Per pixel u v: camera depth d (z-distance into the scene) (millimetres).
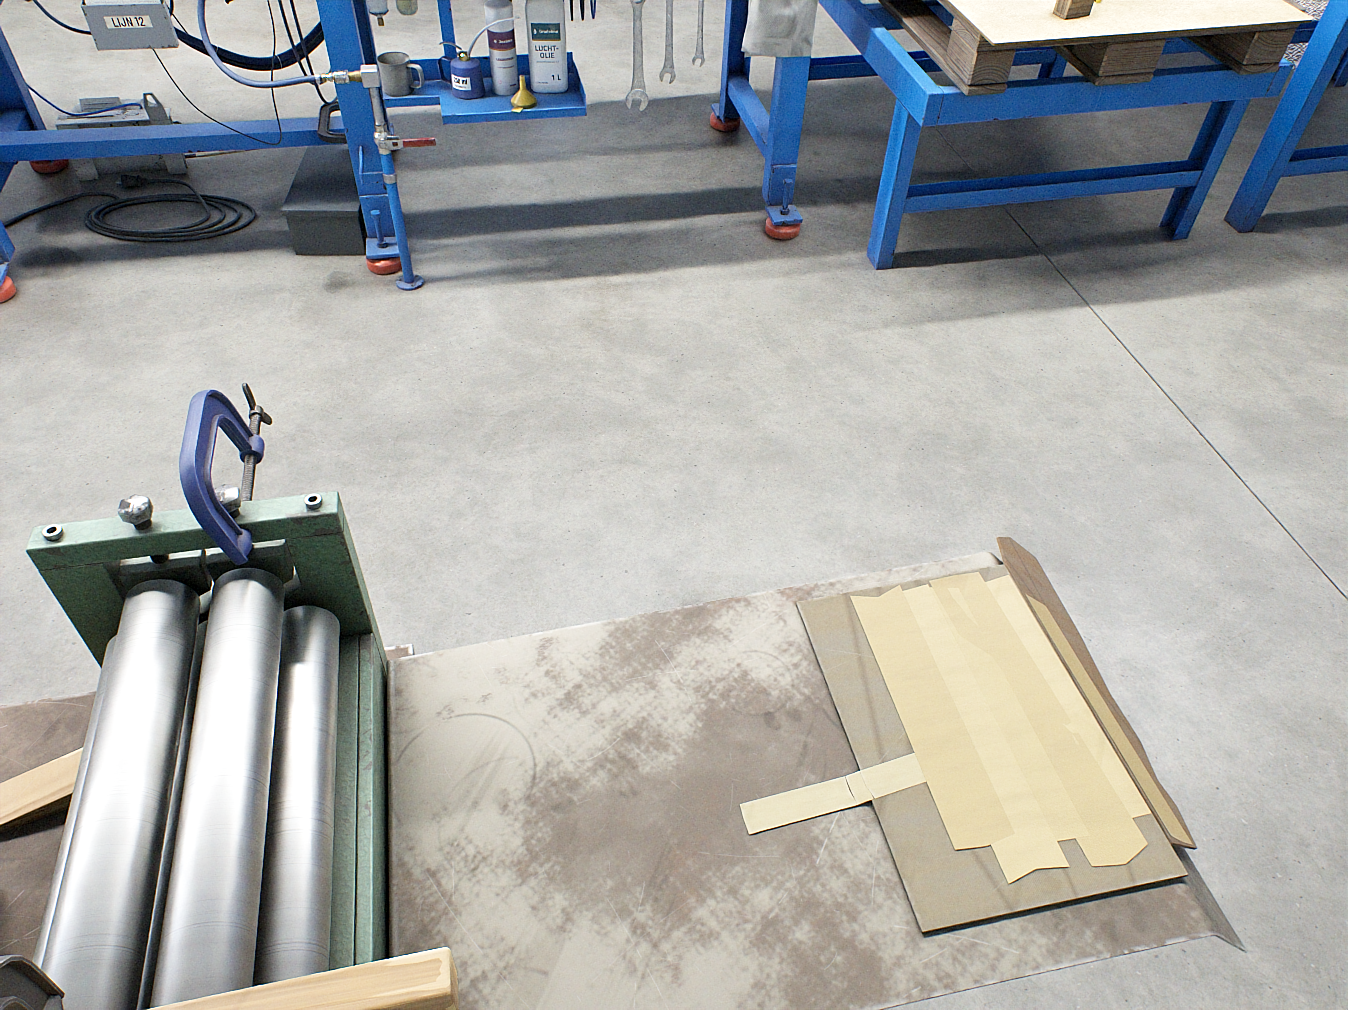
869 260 2836
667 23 2270
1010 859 738
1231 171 3248
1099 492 2198
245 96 3447
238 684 677
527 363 2466
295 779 685
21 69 3525
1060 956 695
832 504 2151
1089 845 745
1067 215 3035
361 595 816
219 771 631
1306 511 2173
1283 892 1582
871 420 2349
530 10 2310
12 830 819
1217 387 2467
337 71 2283
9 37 3706
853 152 3291
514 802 784
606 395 2388
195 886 581
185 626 726
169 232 2808
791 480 2200
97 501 2100
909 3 2710
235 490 731
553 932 714
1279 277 2818
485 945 710
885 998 679
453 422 2305
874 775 787
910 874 733
